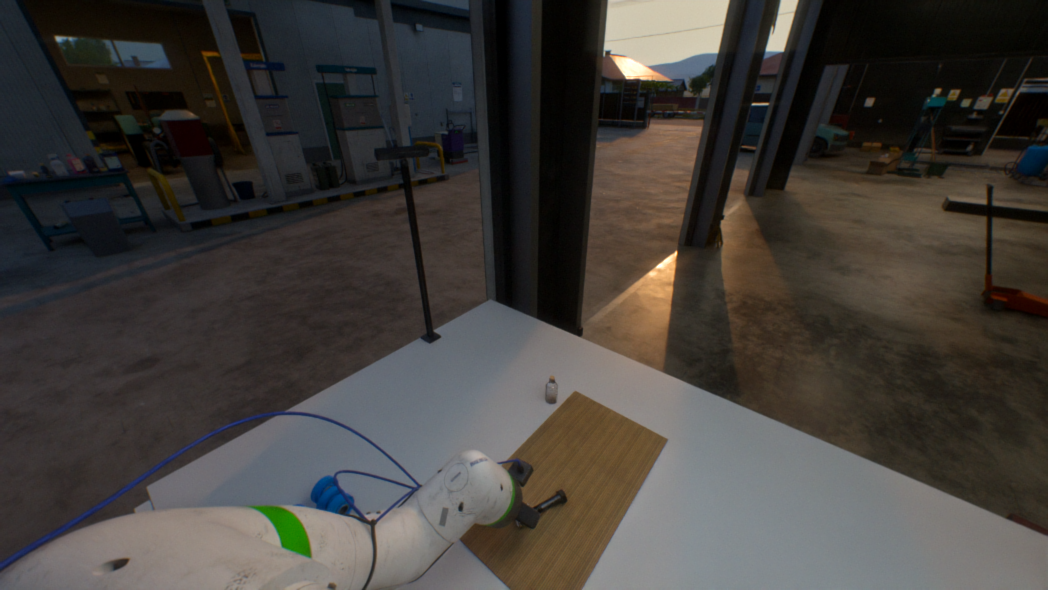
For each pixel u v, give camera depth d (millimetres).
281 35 9427
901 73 12413
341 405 1208
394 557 482
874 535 855
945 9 5655
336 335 3123
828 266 4367
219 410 2386
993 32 5464
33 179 4540
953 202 6305
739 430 1119
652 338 3084
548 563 799
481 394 1252
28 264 4415
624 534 855
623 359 1417
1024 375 2684
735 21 3789
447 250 4814
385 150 1148
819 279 4062
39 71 6916
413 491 587
